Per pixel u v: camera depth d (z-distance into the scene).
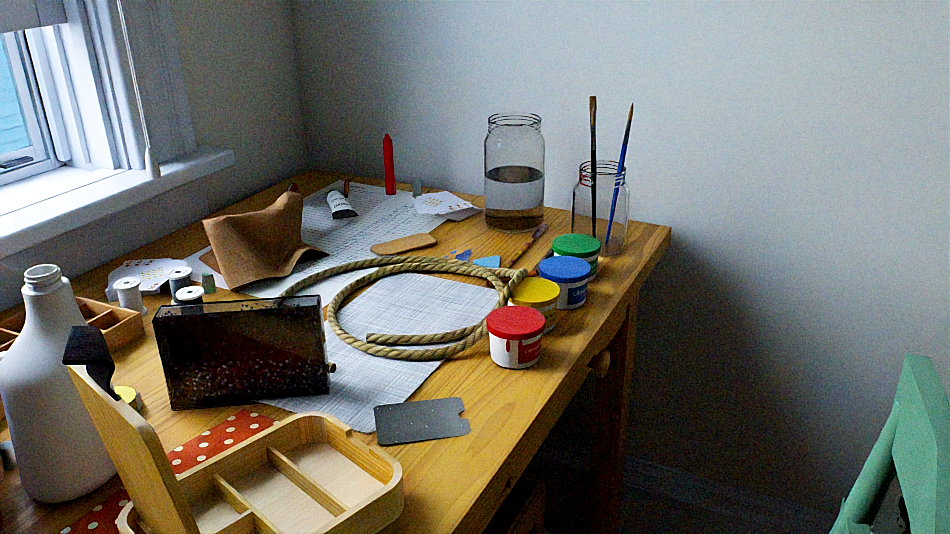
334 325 0.925
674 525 1.465
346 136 1.473
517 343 0.842
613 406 1.304
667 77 1.162
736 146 1.156
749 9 1.075
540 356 0.883
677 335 1.325
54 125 1.177
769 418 1.309
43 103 1.168
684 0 1.108
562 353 0.888
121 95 1.114
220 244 1.033
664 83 1.167
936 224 1.077
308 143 1.521
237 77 1.327
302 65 1.453
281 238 1.117
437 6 1.283
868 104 1.056
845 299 1.173
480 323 0.927
